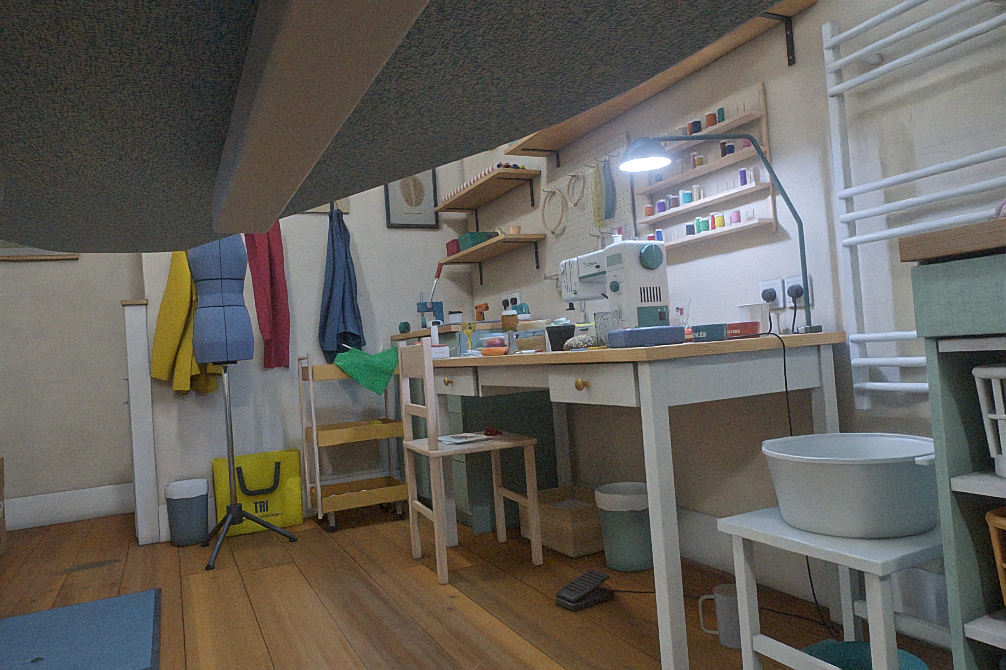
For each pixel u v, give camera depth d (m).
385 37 0.135
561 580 2.306
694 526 2.394
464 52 0.214
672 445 2.499
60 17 0.176
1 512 3.253
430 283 3.930
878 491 1.244
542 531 2.726
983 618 1.024
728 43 2.076
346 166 0.330
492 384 2.352
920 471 1.247
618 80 0.247
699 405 2.360
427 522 3.247
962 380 1.042
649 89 2.409
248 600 2.344
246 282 3.501
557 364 1.938
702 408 2.347
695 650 1.720
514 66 0.228
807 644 1.706
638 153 1.982
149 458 3.258
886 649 1.161
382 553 2.787
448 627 1.982
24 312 3.871
